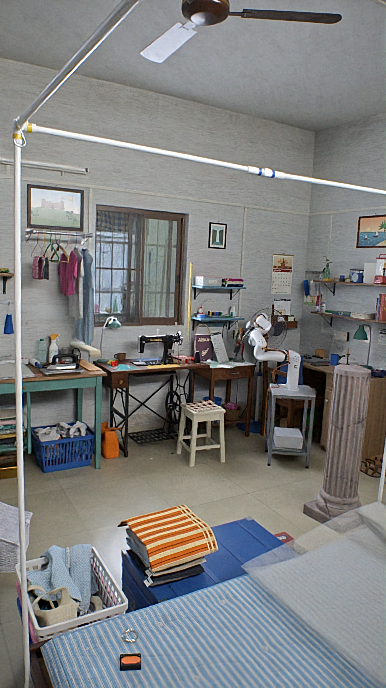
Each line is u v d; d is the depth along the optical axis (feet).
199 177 14.522
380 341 14.480
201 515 10.246
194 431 12.722
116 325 13.589
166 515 6.726
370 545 6.380
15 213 3.849
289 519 10.224
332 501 9.968
